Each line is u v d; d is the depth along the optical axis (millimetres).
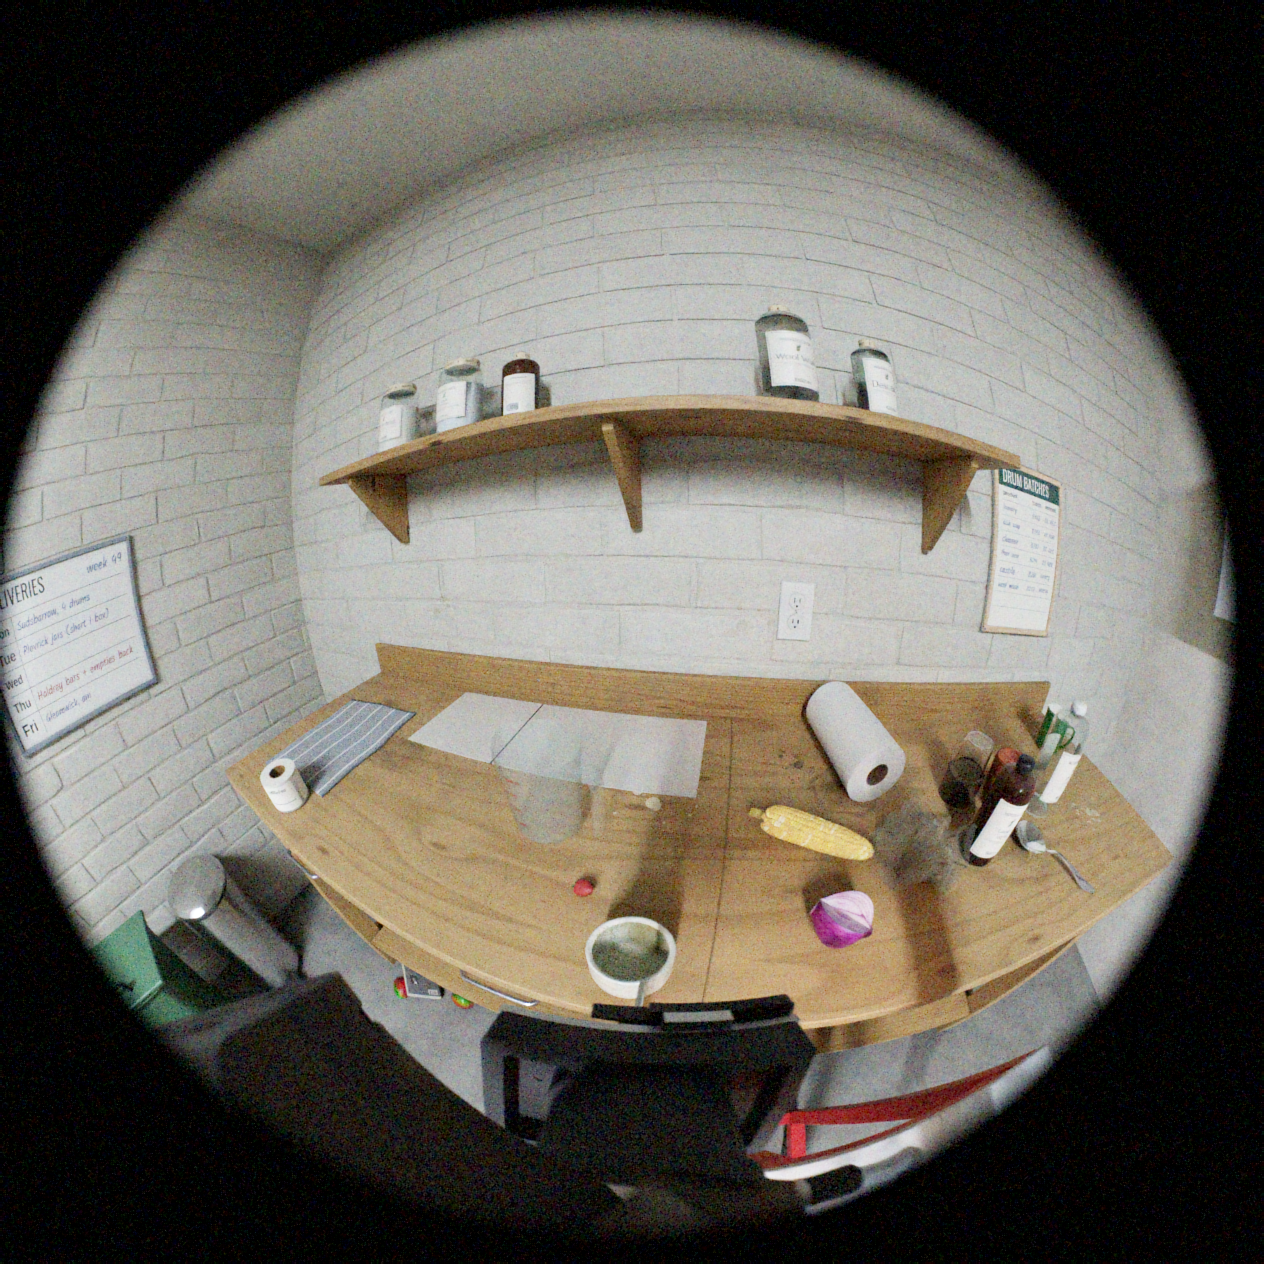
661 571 751
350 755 616
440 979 628
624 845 469
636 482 664
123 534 314
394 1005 573
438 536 860
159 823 360
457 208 534
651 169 408
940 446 375
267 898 702
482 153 406
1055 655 493
